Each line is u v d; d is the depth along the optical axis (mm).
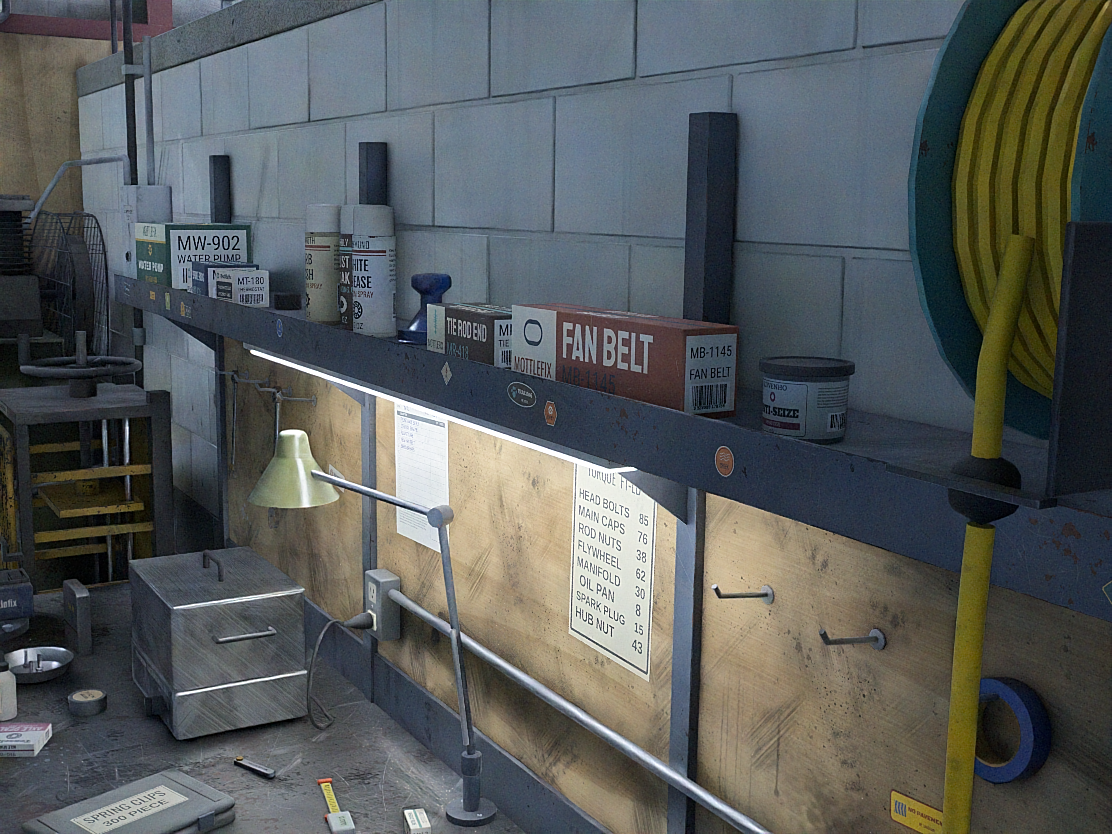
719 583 1517
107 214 4384
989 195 735
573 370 1393
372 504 2409
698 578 1541
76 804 1954
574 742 1836
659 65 1605
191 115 3413
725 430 1092
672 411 1157
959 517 877
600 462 1342
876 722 1307
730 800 1528
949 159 756
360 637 2530
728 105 1494
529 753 1956
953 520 882
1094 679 1080
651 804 1676
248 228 2863
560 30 1796
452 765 2181
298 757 2226
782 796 1444
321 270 2137
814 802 1398
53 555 3610
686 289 1510
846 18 1322
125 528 3302
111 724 2354
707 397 1255
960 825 763
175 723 2253
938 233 761
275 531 2944
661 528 1612
